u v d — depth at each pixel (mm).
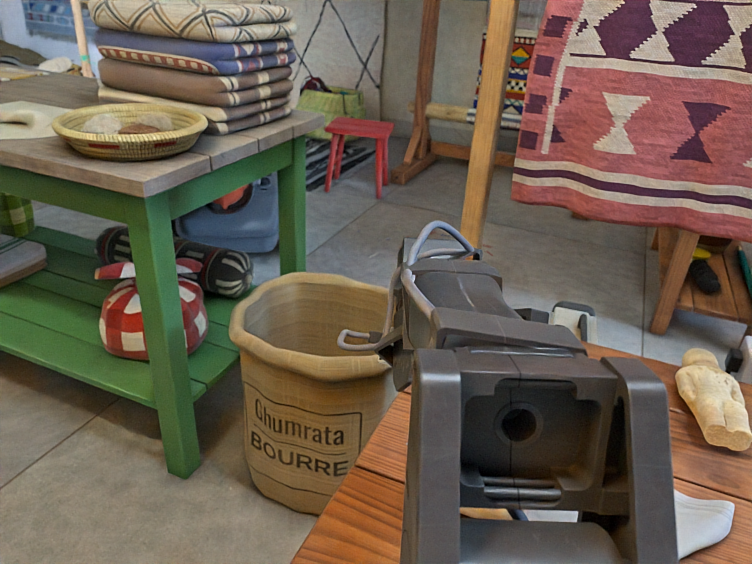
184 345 1173
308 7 4001
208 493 1272
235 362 1381
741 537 619
